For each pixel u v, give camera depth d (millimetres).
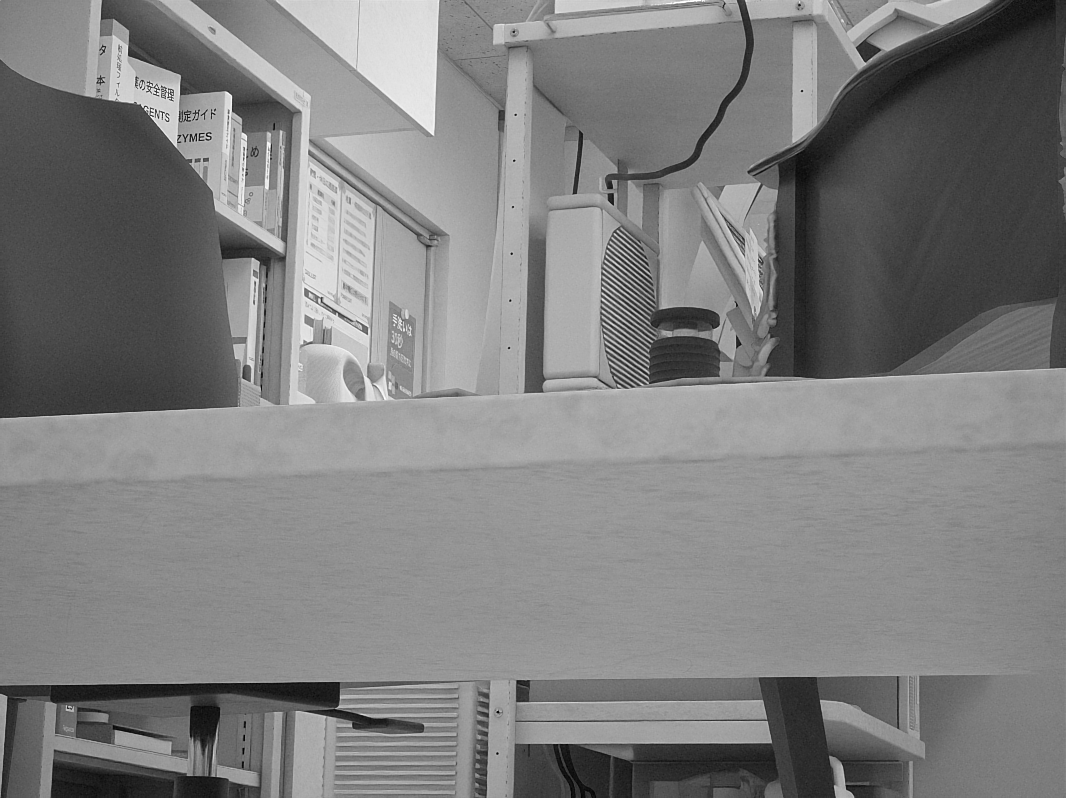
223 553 742
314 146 6328
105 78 4508
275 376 5121
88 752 4305
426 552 731
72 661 1017
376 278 6692
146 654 987
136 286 2691
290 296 5120
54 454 647
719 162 4035
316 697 2397
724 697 3365
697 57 3579
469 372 7182
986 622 840
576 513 663
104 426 644
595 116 3835
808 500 637
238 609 857
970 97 1888
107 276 2666
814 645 909
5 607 867
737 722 3291
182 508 671
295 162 5178
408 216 6902
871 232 2014
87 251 2656
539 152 3745
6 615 887
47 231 2615
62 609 868
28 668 1045
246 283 5092
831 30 3465
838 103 2039
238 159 4996
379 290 6718
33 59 4389
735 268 3648
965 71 1898
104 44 4523
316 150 6339
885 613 826
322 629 901
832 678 3799
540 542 709
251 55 4980
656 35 3500
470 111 7282
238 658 992
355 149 6473
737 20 3444
